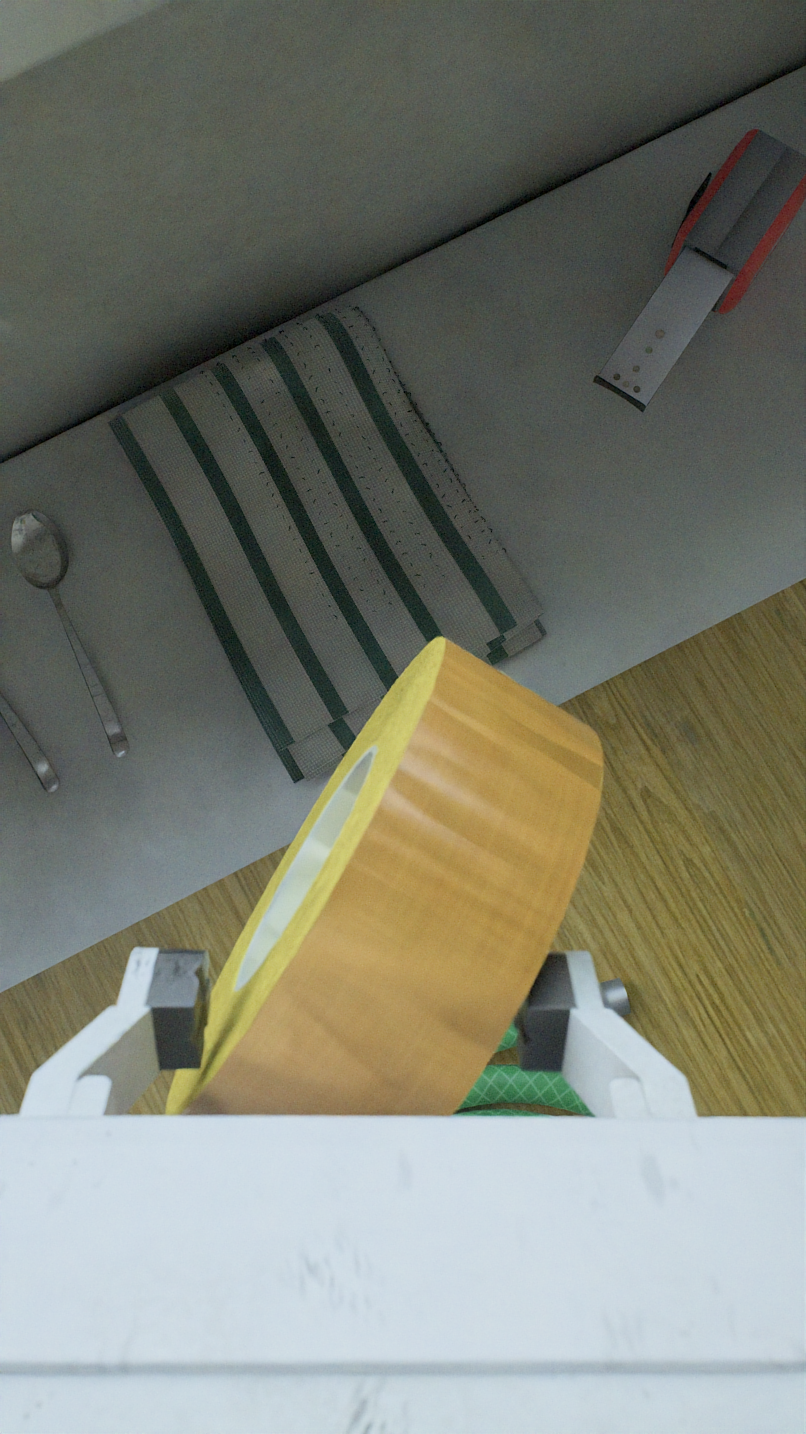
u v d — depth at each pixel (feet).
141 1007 0.652
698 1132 0.552
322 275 1.840
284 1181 0.521
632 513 1.825
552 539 1.823
